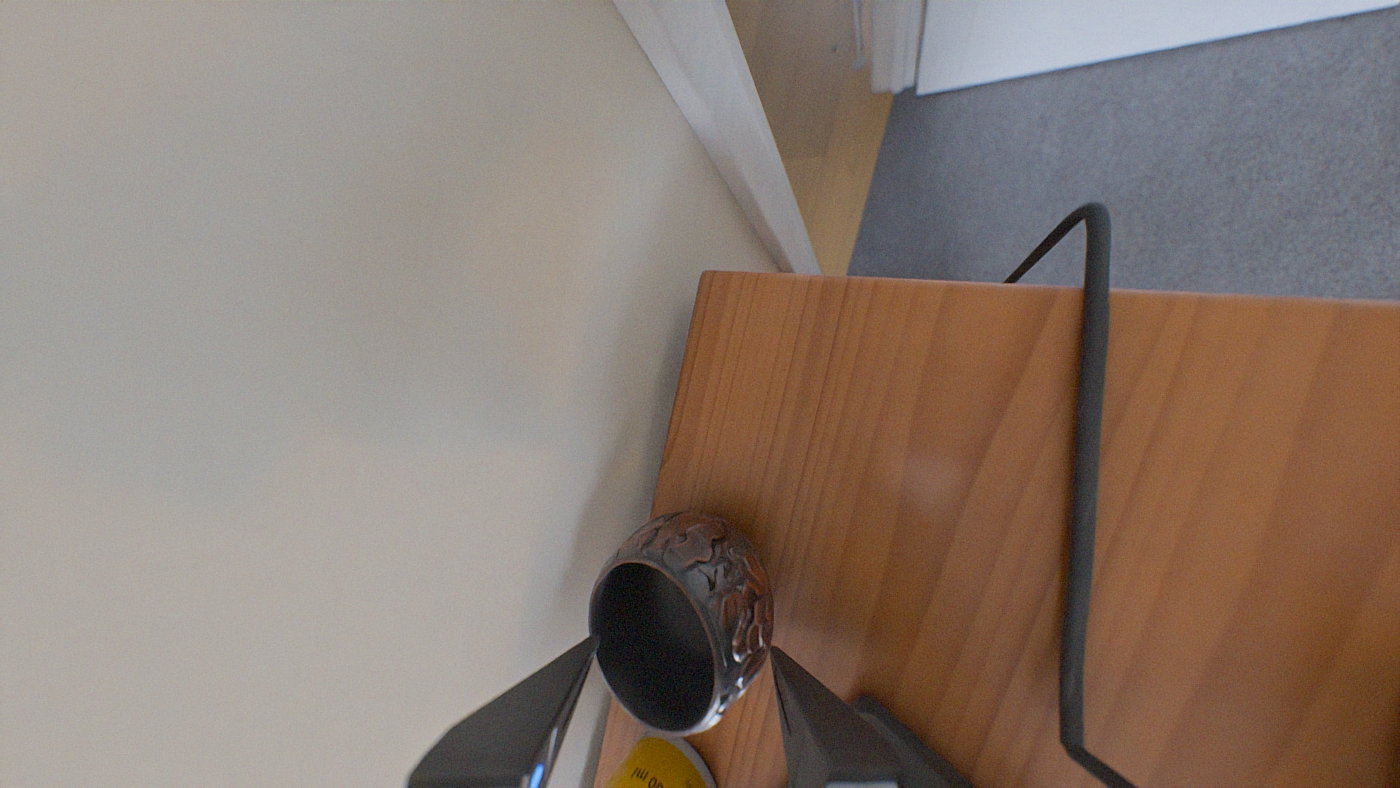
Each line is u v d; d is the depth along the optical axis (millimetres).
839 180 936
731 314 166
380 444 93
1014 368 113
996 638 116
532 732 79
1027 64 712
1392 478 79
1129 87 663
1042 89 726
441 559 115
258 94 63
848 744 91
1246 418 89
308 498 83
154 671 70
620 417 178
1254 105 589
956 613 121
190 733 76
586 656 113
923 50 732
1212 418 92
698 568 114
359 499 92
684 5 128
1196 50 621
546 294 124
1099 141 684
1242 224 596
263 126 65
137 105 54
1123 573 101
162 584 68
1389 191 526
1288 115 572
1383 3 519
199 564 71
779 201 252
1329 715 83
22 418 53
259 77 63
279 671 87
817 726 96
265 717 87
